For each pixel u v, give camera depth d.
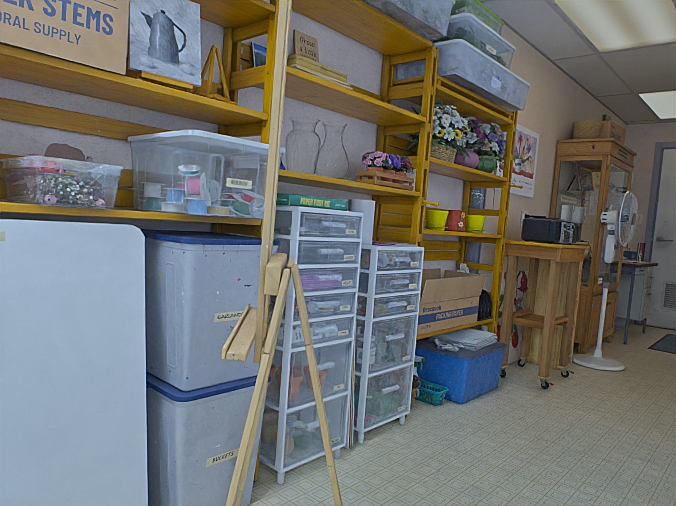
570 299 3.309
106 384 1.277
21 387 1.133
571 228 3.287
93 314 1.255
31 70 1.216
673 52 3.528
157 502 1.500
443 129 2.465
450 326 2.717
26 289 1.143
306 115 2.175
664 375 3.609
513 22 3.254
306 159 2.202
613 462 2.132
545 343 3.051
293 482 1.789
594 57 3.766
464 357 2.666
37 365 1.158
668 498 1.856
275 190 1.086
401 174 2.317
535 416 2.614
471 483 1.874
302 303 1.095
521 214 3.794
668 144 5.560
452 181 3.152
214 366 1.463
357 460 1.991
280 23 0.963
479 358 2.763
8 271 1.117
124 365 1.313
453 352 2.740
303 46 2.089
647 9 2.913
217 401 1.455
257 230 1.682
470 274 2.982
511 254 3.182
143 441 1.348
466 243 3.281
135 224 1.658
